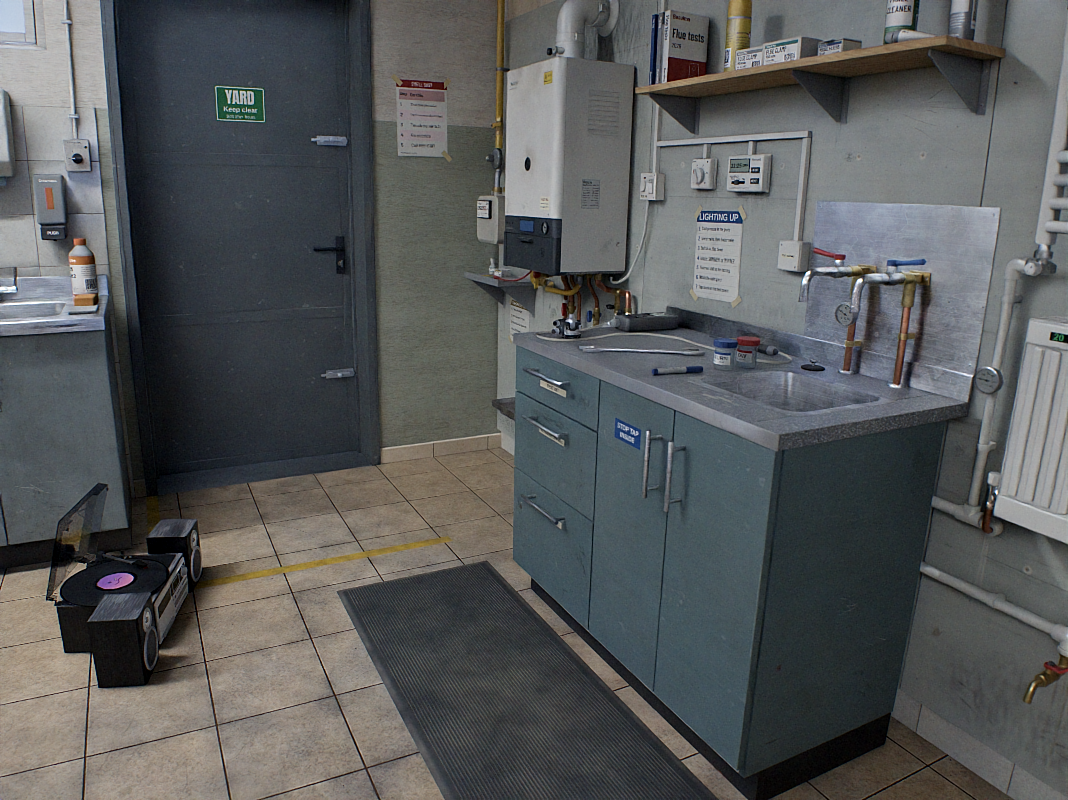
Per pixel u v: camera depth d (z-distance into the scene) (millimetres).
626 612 1922
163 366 3372
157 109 3121
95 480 2598
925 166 1691
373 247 3458
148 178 3168
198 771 1706
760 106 2121
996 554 1628
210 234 3335
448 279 3675
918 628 1823
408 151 3435
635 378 1791
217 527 2979
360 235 3494
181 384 3426
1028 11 1446
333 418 3797
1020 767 1639
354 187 3512
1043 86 1440
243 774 1705
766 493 1437
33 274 2866
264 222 3429
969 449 1665
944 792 1687
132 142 3104
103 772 1684
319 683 2046
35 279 2859
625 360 1985
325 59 3382
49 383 2462
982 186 1577
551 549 2262
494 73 3537
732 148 2239
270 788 1667
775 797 1678
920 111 1686
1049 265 1401
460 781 1708
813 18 1921
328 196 3533
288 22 3273
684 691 1731
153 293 3283
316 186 3497
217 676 2057
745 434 1465
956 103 1607
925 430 1605
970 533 1680
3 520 2490
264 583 2565
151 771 1697
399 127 3393
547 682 2076
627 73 2595
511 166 2848
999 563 1623
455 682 2067
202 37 3133
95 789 1632
